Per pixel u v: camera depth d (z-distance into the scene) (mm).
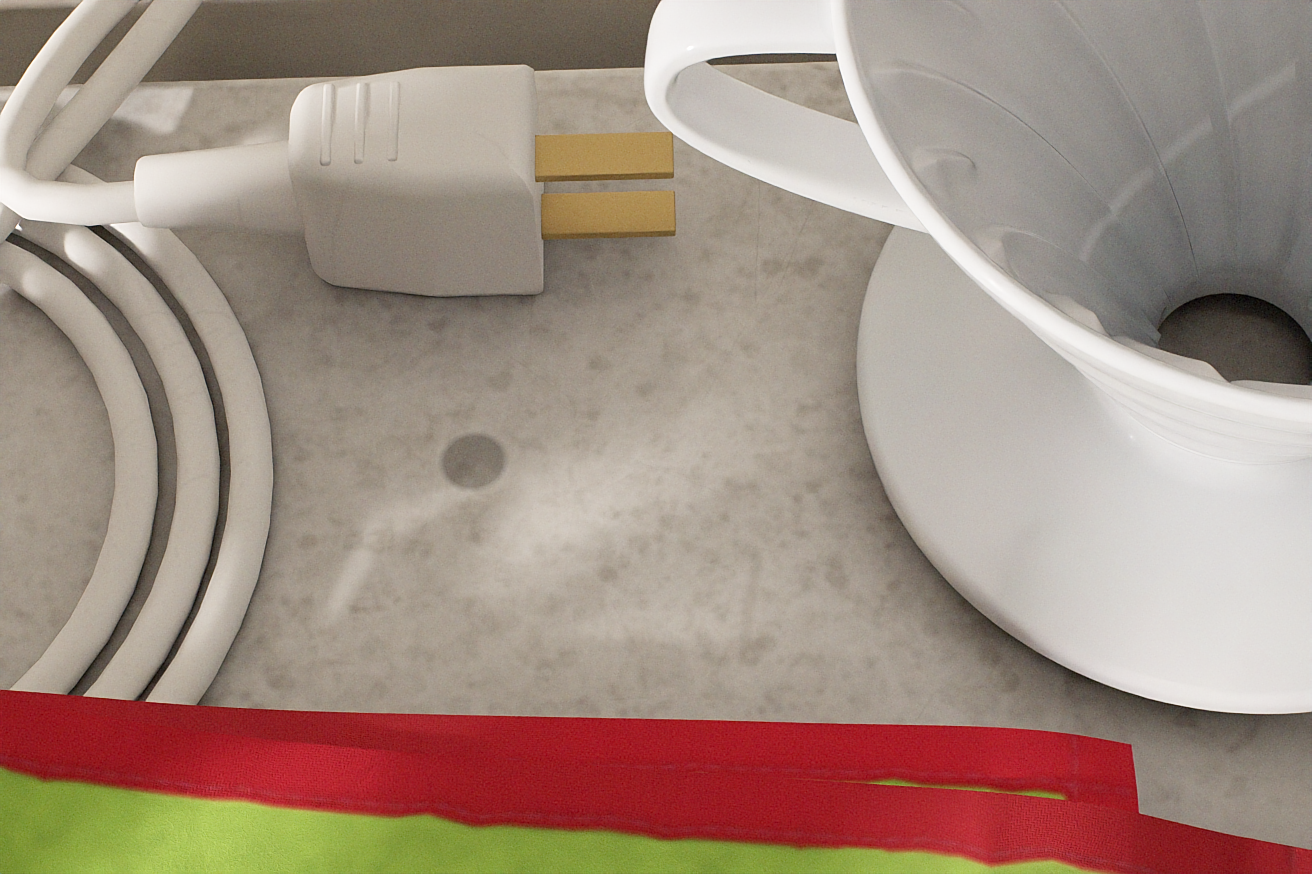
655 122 371
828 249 360
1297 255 335
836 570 337
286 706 331
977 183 292
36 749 311
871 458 345
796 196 364
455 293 355
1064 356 282
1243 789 322
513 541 340
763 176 304
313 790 312
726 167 367
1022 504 328
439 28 418
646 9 415
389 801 312
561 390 351
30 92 359
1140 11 319
